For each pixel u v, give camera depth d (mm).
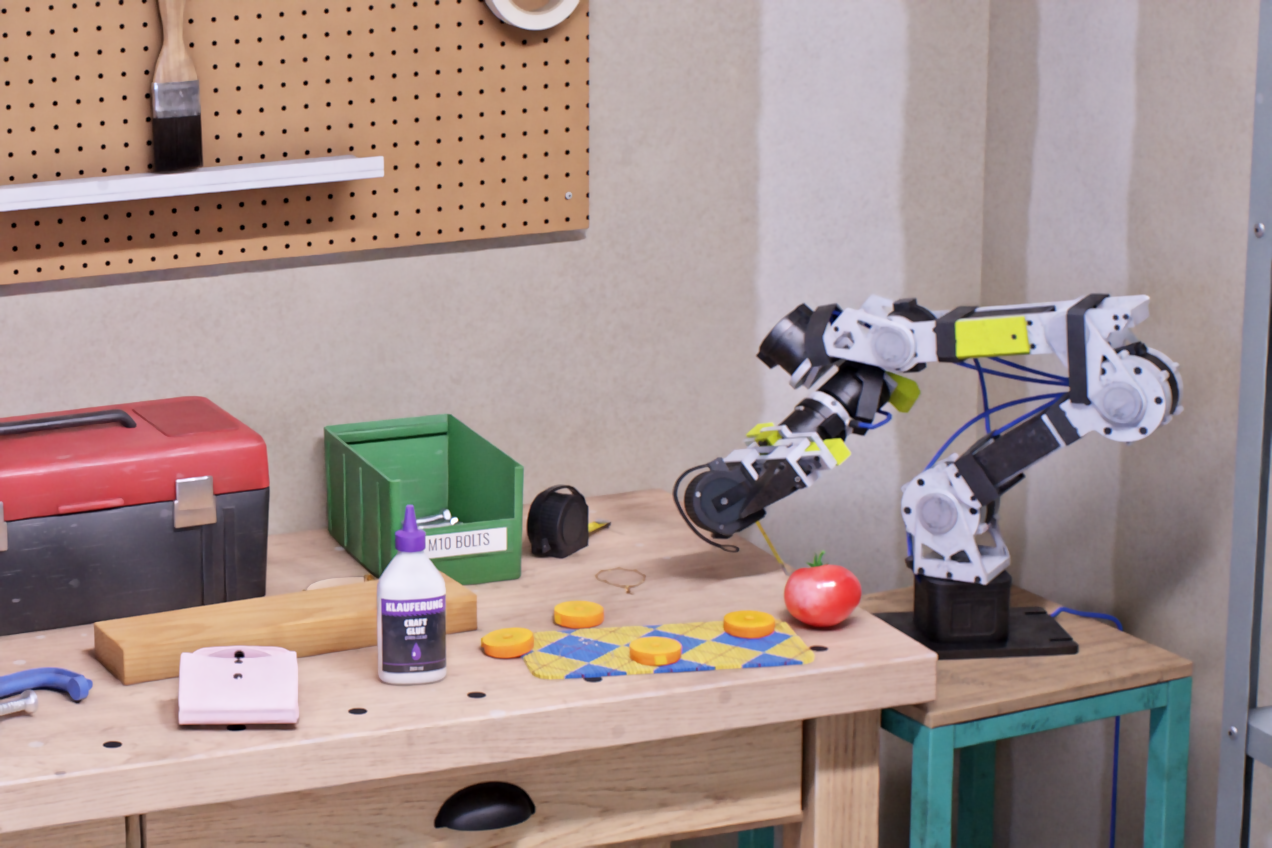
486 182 3419
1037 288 3527
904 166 3582
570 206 3453
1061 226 3467
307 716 2904
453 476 3460
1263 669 3187
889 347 3163
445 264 3454
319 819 2928
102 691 2991
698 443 3591
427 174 3398
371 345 3452
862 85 3544
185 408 3308
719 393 3583
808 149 3544
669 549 3358
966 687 3092
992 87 3577
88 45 3261
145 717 2918
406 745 2872
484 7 3372
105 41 3265
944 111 3580
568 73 3416
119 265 3325
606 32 3443
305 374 3438
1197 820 3327
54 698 2977
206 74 3303
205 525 3191
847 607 3061
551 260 3488
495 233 3436
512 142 3416
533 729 2905
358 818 2939
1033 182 3513
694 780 3030
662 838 3051
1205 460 3248
